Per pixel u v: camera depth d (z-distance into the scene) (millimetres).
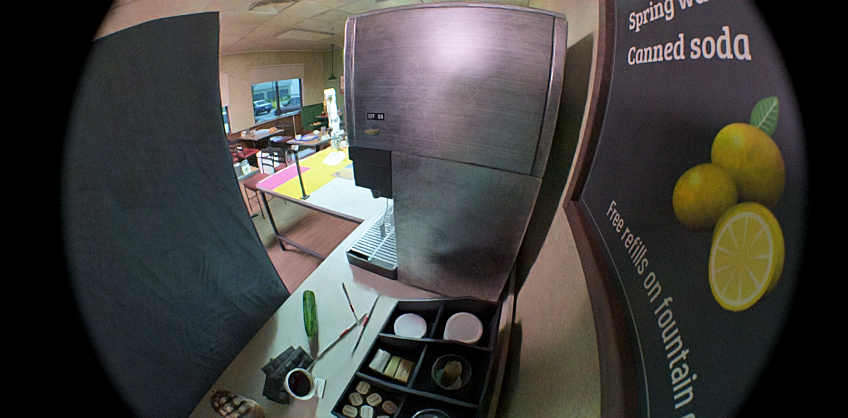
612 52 200
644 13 100
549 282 381
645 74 134
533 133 393
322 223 2433
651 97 131
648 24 101
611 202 213
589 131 274
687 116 82
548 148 396
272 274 589
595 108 253
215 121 327
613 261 180
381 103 465
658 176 126
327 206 1340
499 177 460
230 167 405
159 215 210
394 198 579
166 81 158
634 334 104
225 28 1468
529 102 368
